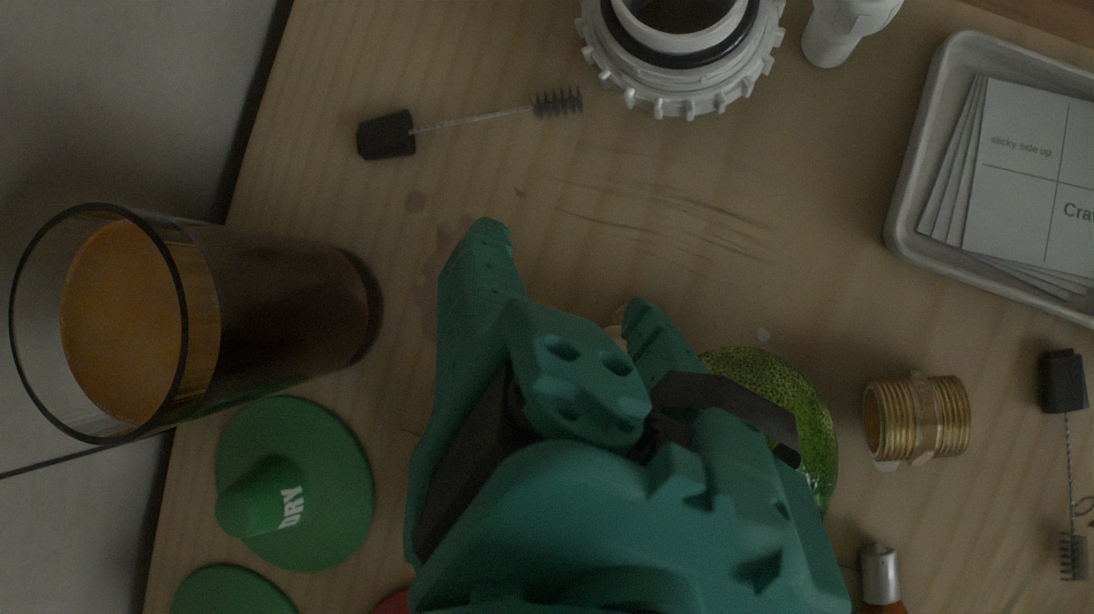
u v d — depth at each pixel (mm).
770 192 288
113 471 314
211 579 327
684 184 293
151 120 273
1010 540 276
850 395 285
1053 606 274
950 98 272
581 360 101
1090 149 258
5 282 226
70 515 291
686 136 292
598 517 88
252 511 273
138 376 194
